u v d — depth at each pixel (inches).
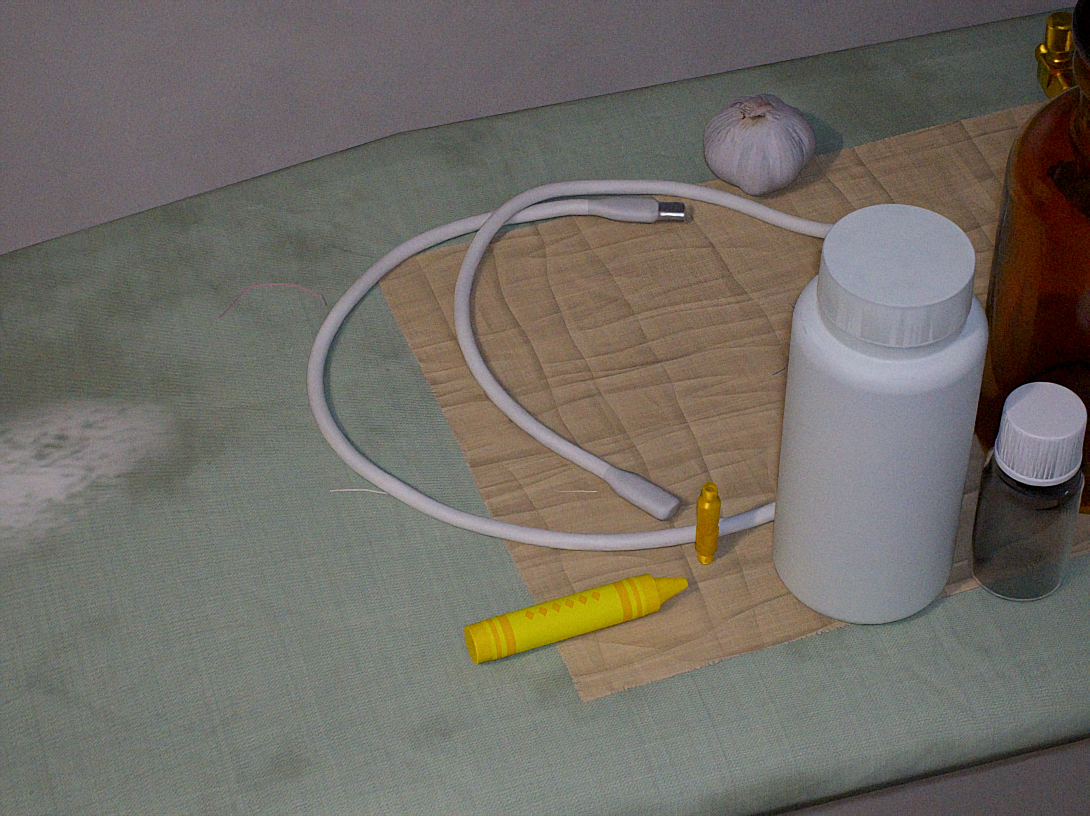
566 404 47.21
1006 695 42.99
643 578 43.64
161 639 43.61
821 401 40.63
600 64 64.12
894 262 39.76
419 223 50.51
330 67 61.90
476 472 46.09
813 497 42.07
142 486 45.91
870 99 53.05
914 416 40.26
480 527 44.95
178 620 43.89
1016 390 42.35
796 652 43.47
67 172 61.80
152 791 41.55
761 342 48.29
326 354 47.85
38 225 62.60
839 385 40.14
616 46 63.89
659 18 63.68
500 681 43.05
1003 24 54.86
